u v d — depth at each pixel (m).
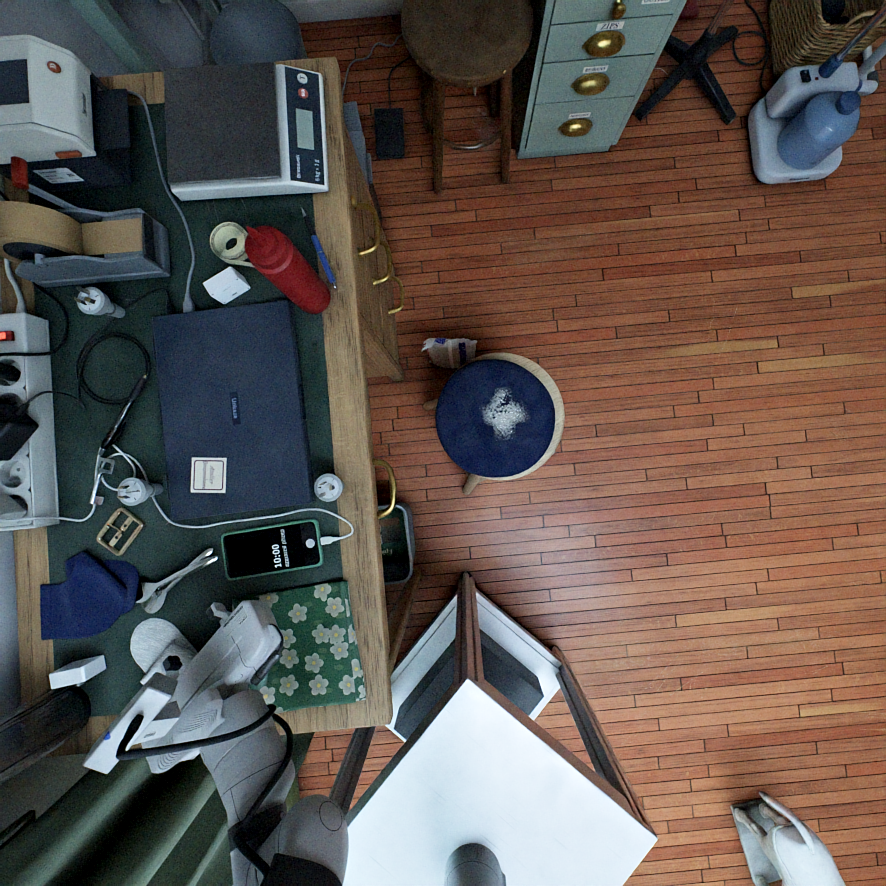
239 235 0.667
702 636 1.396
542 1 0.959
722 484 1.416
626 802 0.746
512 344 1.433
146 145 0.688
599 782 0.738
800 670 1.392
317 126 0.673
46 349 0.668
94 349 0.675
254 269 0.680
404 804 0.709
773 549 1.408
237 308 0.654
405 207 1.451
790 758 1.381
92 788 0.583
